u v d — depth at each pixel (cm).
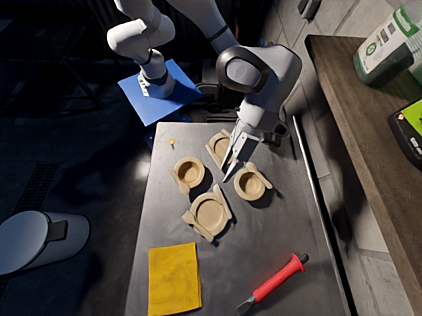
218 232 59.3
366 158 26.3
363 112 30.7
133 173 150.3
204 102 176.8
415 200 23.8
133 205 138.4
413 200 23.8
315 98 69.8
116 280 116.0
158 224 60.1
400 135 27.3
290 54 36.0
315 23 71.4
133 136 167.0
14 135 158.6
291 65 36.3
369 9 47.5
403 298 38.2
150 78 85.3
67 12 157.1
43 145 156.2
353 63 37.1
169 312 49.3
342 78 34.6
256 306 51.8
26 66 198.6
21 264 85.0
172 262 54.8
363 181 26.0
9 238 89.1
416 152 25.1
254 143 41.4
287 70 36.5
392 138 28.5
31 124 165.0
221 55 37.8
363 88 33.7
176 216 61.7
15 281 112.1
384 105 31.9
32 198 135.4
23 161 148.3
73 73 137.3
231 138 49.8
